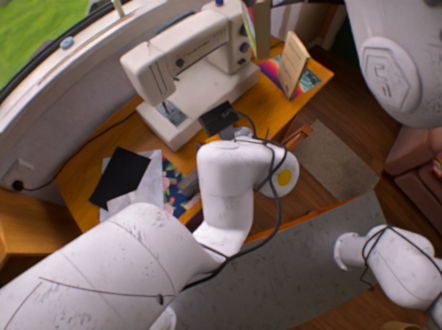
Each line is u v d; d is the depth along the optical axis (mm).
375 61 74
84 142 649
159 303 117
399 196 1314
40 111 455
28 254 411
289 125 1130
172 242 136
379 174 1375
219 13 440
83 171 613
